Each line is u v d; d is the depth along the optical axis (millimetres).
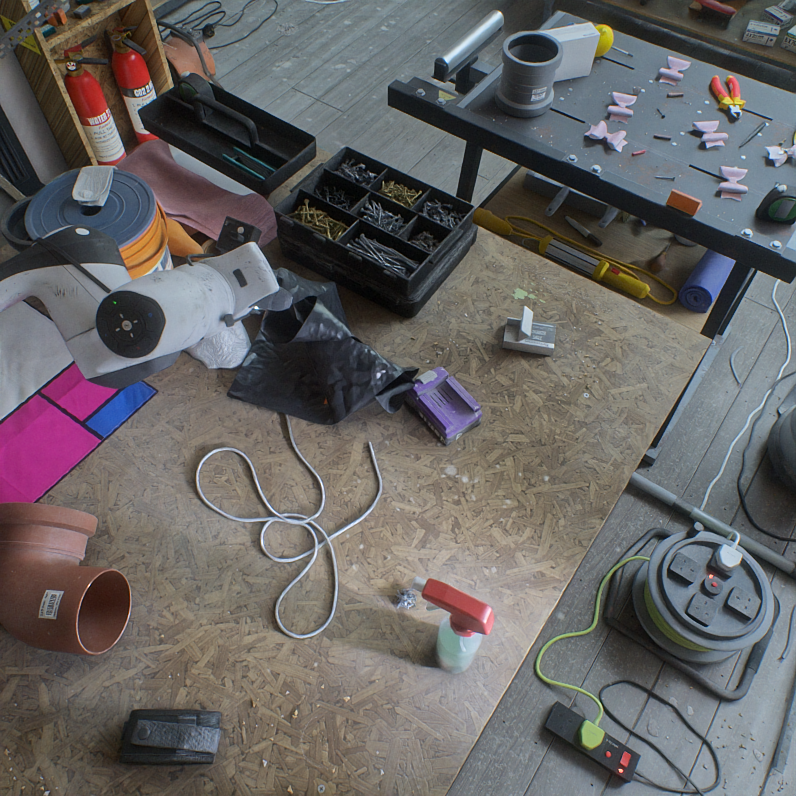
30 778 883
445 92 1649
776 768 1589
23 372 1215
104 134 2328
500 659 966
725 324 2167
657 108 1621
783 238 1399
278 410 1173
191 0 3303
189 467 1120
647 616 1733
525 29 3217
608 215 1819
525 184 1974
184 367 1226
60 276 747
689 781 1563
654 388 1217
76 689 939
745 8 2835
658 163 1519
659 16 2800
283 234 1321
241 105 1439
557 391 1210
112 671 952
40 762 893
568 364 1242
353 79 2992
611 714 1636
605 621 1759
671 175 1498
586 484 1114
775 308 2328
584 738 1566
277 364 1228
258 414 1176
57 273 746
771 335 2265
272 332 1082
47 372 1215
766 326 2285
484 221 1858
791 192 1372
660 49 1753
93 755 897
